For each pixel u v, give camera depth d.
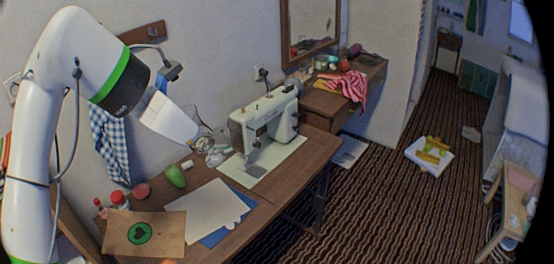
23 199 0.242
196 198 0.902
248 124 0.897
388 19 1.741
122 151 0.781
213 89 1.143
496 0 2.449
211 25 1.014
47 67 0.261
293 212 1.744
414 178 1.880
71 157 0.318
